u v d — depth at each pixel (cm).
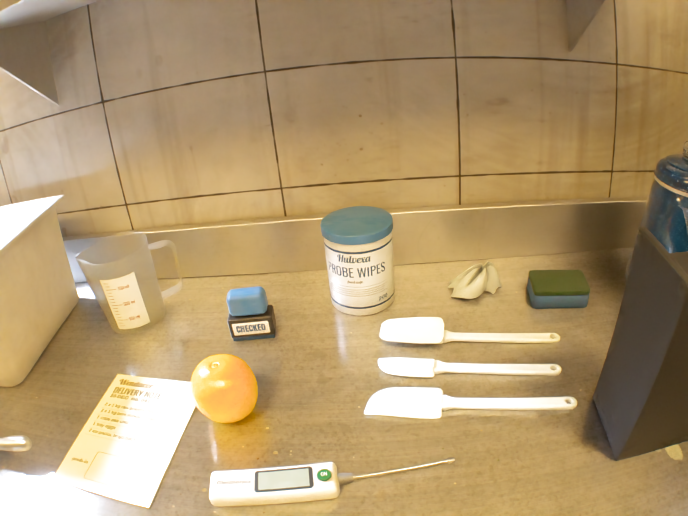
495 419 50.4
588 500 37.5
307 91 73.2
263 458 49.4
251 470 45.8
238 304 66.4
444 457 46.8
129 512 42.3
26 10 49.3
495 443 47.3
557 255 80.6
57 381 62.6
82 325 76.1
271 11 67.3
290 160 78.8
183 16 67.8
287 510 42.9
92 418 55.4
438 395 54.2
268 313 68.0
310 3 66.5
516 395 53.2
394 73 71.0
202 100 74.5
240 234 82.9
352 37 68.7
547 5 63.2
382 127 75.3
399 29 67.6
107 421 54.9
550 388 53.0
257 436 52.5
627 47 64.3
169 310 78.4
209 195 82.4
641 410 36.7
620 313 43.2
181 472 47.8
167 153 79.1
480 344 62.7
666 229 55.9
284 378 61.3
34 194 84.0
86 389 61.0
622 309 42.7
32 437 51.8
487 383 55.9
